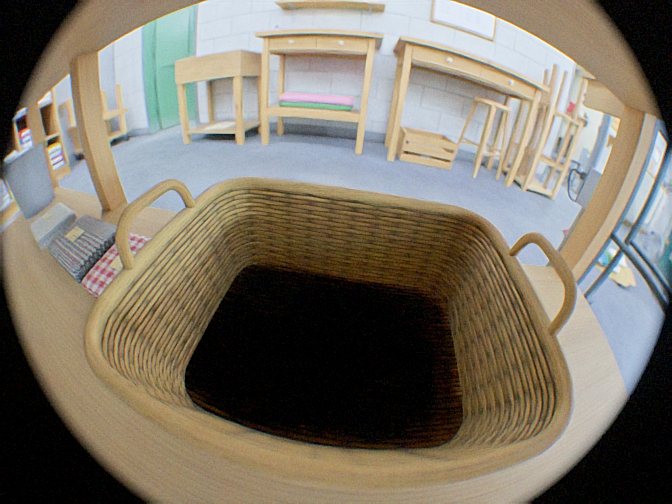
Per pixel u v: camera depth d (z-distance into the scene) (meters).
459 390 0.212
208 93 1.809
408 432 0.173
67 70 0.227
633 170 0.186
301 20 1.436
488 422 0.138
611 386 0.127
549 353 0.114
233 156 1.445
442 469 0.059
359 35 1.131
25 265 0.196
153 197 0.167
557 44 0.168
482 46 1.322
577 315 0.288
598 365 0.178
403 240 0.326
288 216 0.330
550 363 0.110
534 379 0.119
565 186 2.117
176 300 0.207
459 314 0.285
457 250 0.311
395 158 1.670
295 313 0.304
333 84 1.757
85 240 0.302
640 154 0.162
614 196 0.237
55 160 0.961
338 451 0.134
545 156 1.601
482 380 0.185
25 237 0.257
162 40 1.696
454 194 1.242
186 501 0.068
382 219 0.314
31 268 0.203
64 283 0.228
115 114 1.646
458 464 0.060
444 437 0.162
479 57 1.025
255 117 2.000
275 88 1.822
